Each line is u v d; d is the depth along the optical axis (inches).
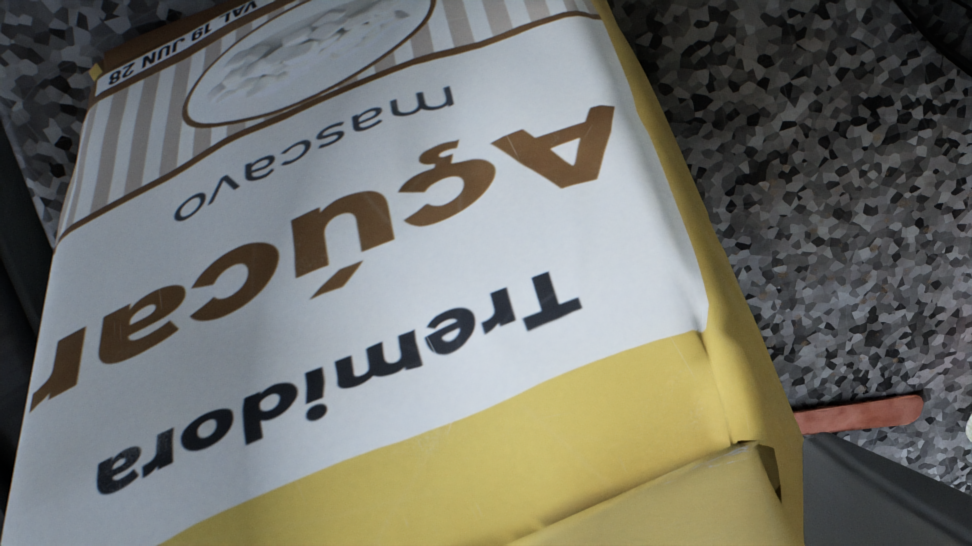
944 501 3.81
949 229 15.15
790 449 7.01
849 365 16.08
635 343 6.40
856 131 13.68
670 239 6.79
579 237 6.86
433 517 5.99
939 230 15.10
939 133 14.12
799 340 15.47
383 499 6.05
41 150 10.51
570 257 6.76
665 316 6.51
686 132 12.90
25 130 10.34
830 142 13.65
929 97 13.73
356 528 5.99
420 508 6.03
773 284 14.71
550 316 6.52
